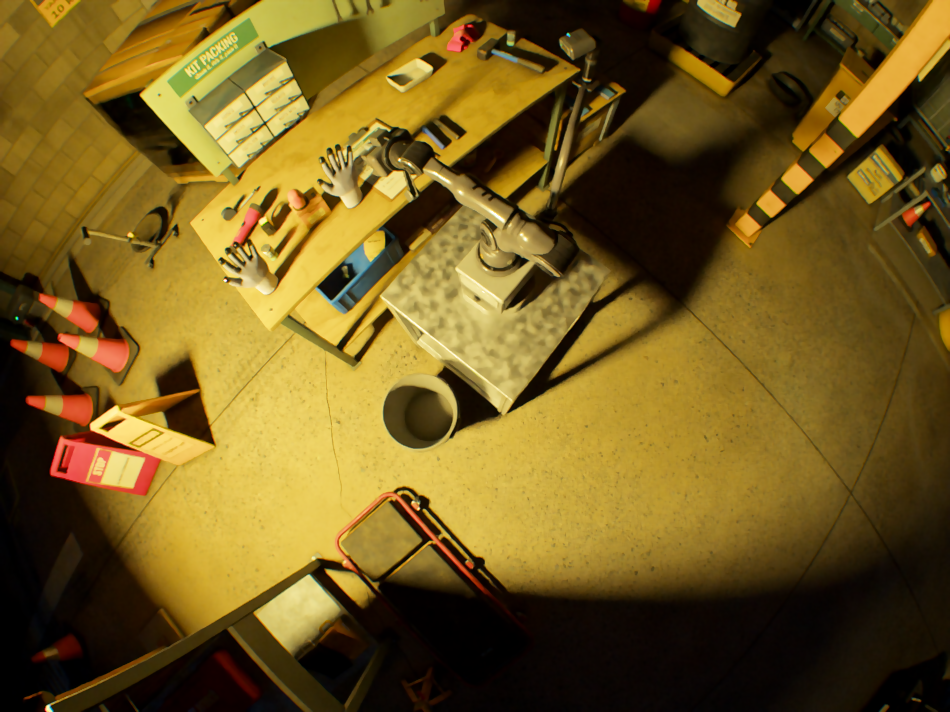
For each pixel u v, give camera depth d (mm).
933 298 1823
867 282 1868
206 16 1187
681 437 1732
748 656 1449
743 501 1645
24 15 684
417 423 1792
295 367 1877
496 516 1693
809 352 1790
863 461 1631
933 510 1485
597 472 1717
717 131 2132
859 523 1552
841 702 1250
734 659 1454
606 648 1527
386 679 1527
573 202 2021
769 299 1865
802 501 1618
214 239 1158
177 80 746
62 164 1805
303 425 1812
